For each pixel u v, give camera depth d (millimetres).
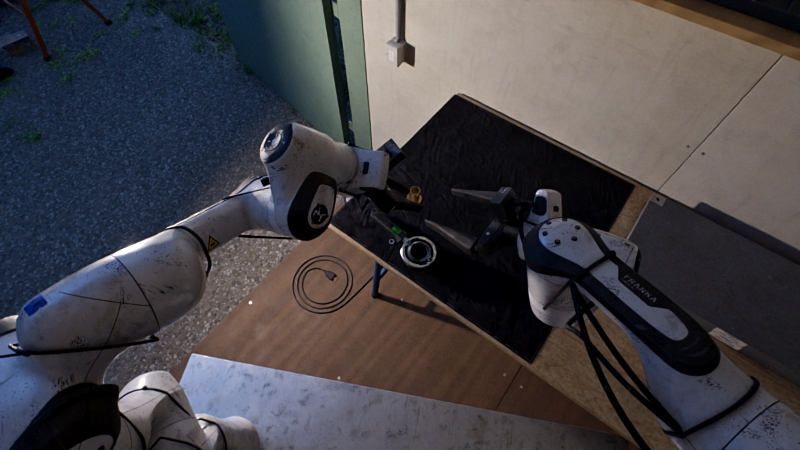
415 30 1444
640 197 1268
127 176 2320
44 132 2492
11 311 1920
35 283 1991
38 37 2716
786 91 907
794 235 1115
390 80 1714
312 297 1948
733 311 1031
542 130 1401
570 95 1243
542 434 1051
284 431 1056
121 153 2406
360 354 1813
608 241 635
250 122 2530
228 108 2591
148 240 526
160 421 715
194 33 2979
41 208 2212
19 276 2010
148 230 2141
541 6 1112
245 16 2279
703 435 427
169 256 503
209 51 2876
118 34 2975
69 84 2708
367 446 1038
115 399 479
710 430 423
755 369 1008
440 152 1360
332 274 1991
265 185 641
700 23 698
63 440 420
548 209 690
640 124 1169
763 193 1090
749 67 919
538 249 559
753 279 1074
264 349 1825
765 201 1101
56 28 3013
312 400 1093
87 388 445
